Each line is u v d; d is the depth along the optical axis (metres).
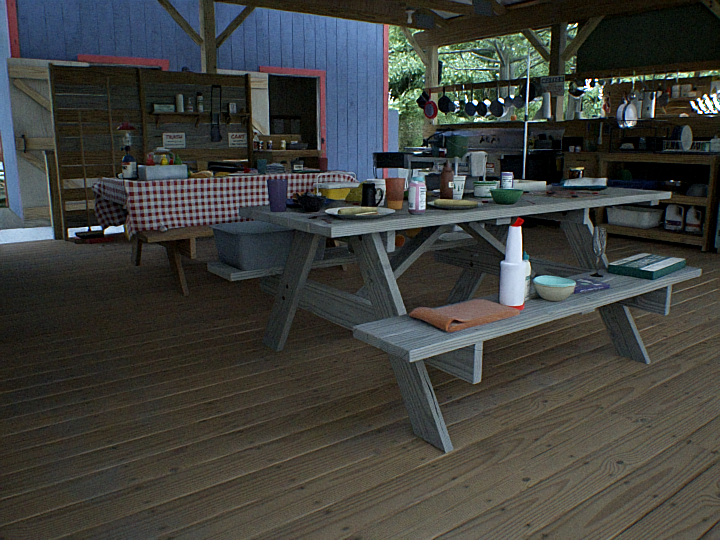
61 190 6.066
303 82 12.058
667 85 8.519
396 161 8.097
